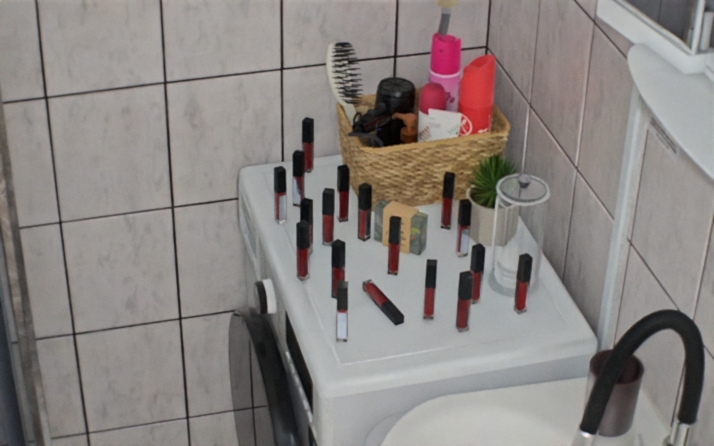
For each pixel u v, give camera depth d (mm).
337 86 2363
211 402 2822
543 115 2302
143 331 2676
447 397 2029
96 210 2497
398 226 2163
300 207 2203
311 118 2409
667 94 1452
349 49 2355
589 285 2208
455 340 2089
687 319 1660
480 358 2059
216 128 2471
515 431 2006
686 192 1836
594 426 1761
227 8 2346
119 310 2633
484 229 2266
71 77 2337
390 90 2320
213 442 2885
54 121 2374
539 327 2118
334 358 2050
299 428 2290
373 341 2083
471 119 2323
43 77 2325
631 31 1563
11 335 2598
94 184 2466
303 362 2096
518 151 2441
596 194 2134
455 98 2388
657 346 1988
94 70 2342
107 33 2310
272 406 2229
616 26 1588
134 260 2579
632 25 1558
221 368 2779
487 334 2102
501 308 2155
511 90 2432
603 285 2153
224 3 2339
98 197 2483
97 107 2382
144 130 2433
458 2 2460
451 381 2062
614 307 2116
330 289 2184
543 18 2242
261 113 2478
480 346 2079
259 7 2361
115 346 2678
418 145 2289
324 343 2076
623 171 1985
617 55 1988
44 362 2653
